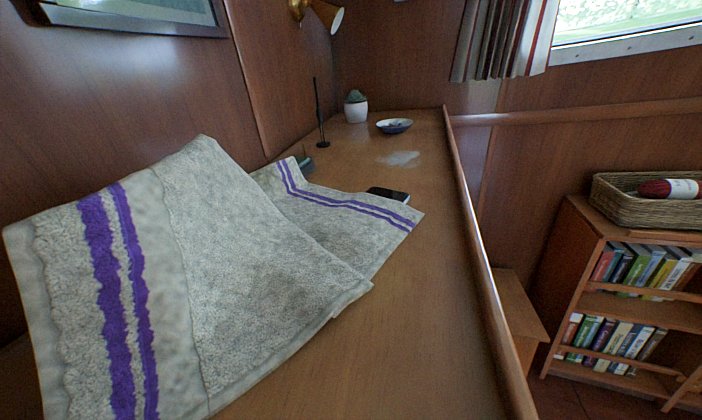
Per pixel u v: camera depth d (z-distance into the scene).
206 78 0.464
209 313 0.249
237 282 0.277
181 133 0.421
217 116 0.490
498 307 0.217
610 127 0.947
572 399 1.192
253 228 0.329
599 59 0.871
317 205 0.430
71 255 0.185
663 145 0.941
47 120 0.284
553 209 1.125
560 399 1.192
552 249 1.155
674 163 0.959
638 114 0.910
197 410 0.192
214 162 0.315
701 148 0.926
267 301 0.266
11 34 0.265
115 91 0.337
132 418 0.195
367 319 0.243
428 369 0.202
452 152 0.530
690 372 1.043
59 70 0.292
